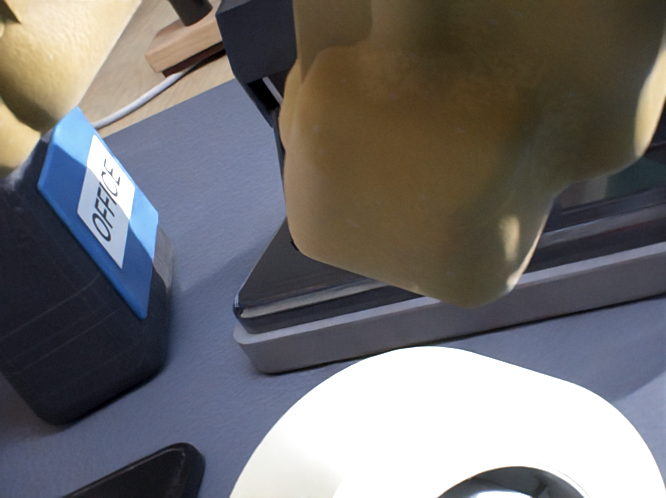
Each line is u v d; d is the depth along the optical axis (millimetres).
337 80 95
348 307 303
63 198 337
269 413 311
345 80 95
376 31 93
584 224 270
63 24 113
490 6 90
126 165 471
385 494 177
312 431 185
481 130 93
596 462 192
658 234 263
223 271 374
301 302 308
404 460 178
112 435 341
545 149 96
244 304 318
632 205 266
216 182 420
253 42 318
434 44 93
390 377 188
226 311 357
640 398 250
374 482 176
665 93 101
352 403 185
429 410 179
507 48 92
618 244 267
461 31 92
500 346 285
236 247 381
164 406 338
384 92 94
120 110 751
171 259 386
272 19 312
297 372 318
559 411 188
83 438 347
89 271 337
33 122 114
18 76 111
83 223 340
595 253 271
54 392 348
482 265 97
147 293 353
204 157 440
